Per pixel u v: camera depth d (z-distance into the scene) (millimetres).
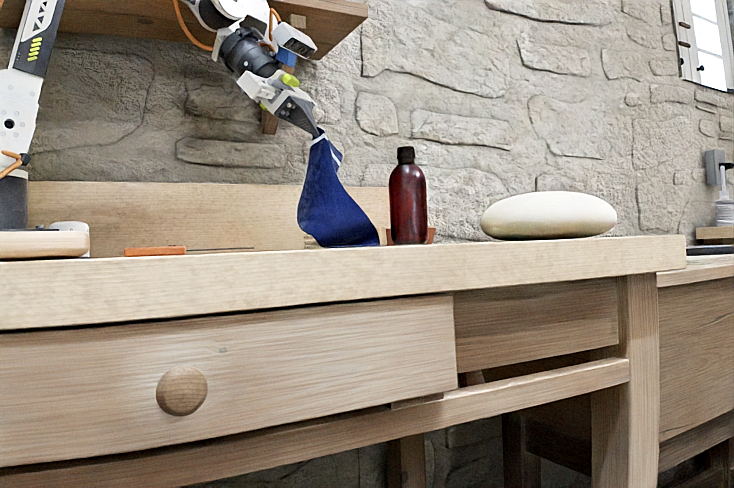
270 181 1148
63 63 966
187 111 1076
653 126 1762
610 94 1672
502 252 521
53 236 363
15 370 335
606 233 1620
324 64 1220
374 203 1216
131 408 367
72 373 351
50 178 958
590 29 1647
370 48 1272
